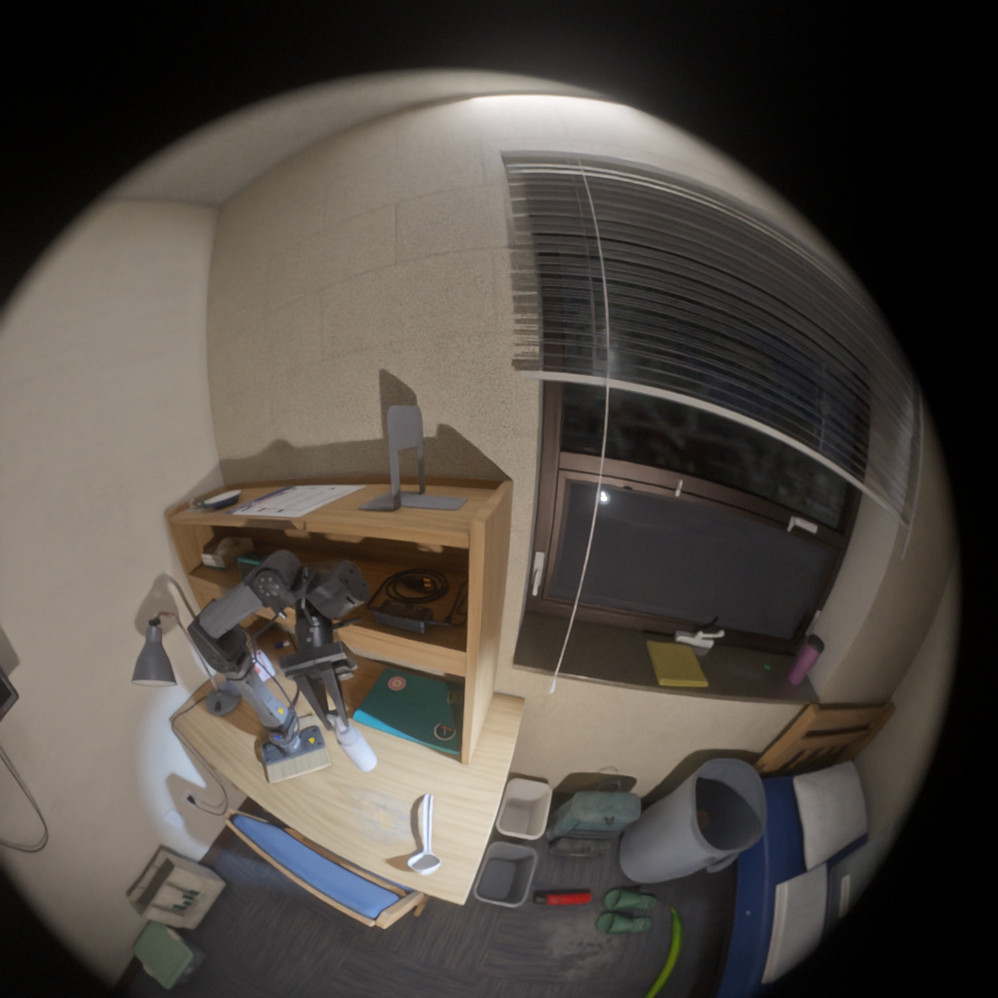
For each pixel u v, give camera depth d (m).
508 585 0.691
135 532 0.584
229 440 0.759
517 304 0.375
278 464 0.742
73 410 0.268
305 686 0.375
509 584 0.689
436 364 0.489
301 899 0.733
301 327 0.506
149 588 0.659
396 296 0.423
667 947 0.341
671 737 0.742
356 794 0.612
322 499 0.566
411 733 0.752
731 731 0.637
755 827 0.400
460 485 0.597
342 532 0.444
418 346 0.477
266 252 0.378
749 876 0.298
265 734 0.727
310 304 0.467
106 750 0.455
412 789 0.629
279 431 0.684
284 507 0.543
